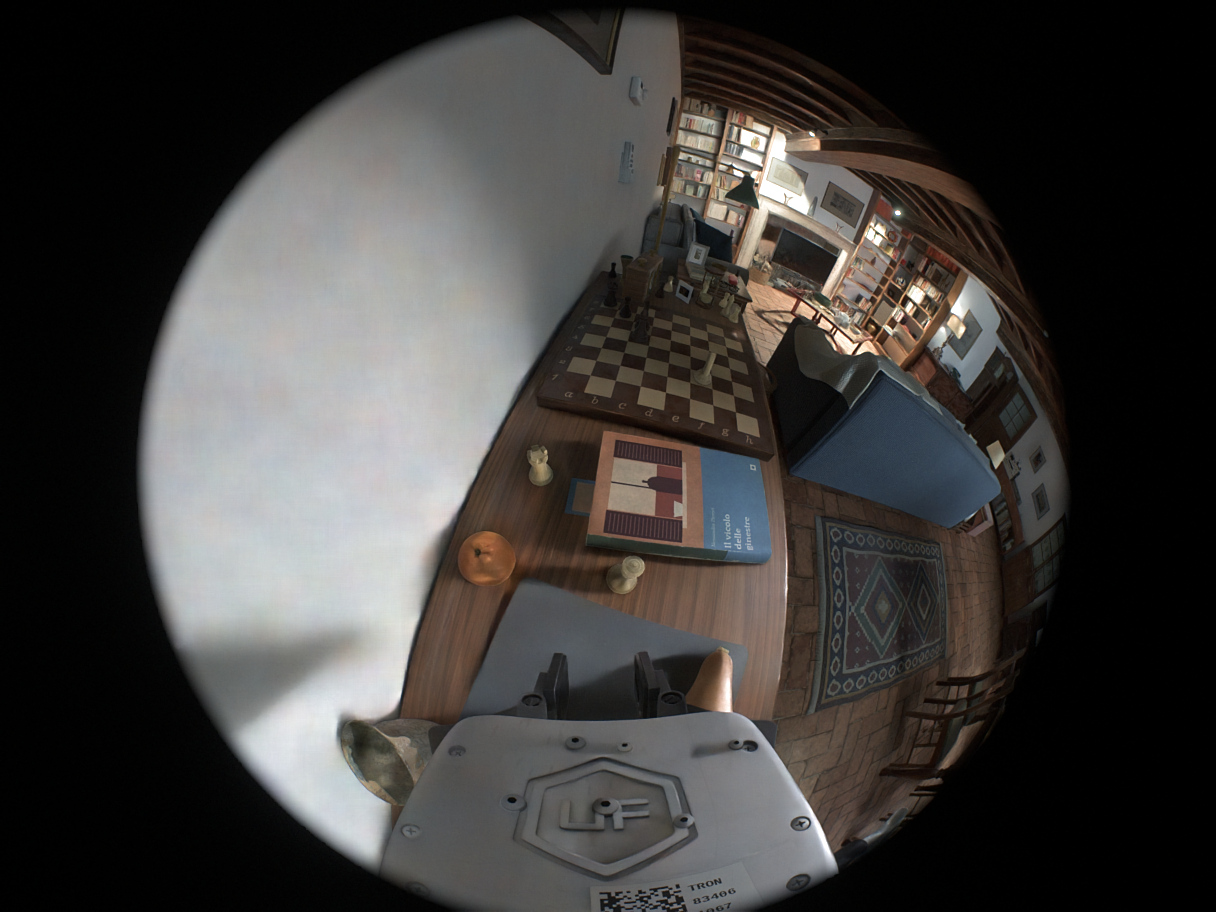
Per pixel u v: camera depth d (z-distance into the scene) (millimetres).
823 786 466
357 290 102
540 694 99
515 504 330
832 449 1064
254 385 56
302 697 69
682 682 240
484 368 295
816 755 604
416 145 65
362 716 126
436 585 269
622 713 219
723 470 345
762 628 275
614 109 257
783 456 1467
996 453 773
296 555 96
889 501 1223
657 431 403
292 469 92
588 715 216
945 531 1318
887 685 735
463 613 258
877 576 1100
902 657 810
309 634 96
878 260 2133
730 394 438
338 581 132
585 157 291
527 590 279
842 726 668
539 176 217
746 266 3151
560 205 308
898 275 2098
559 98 129
